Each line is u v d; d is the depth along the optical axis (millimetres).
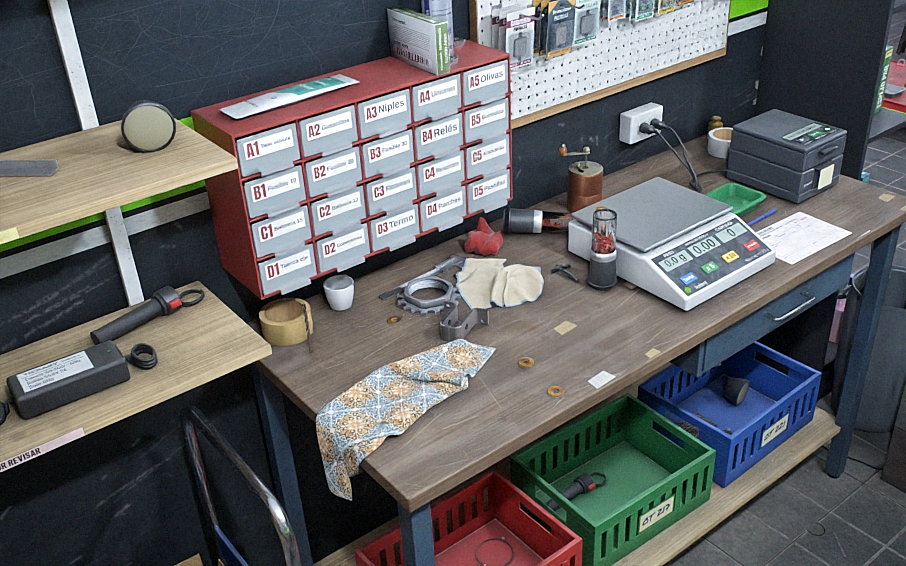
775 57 2576
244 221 1590
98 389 1438
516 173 2176
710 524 2253
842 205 2176
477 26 1900
